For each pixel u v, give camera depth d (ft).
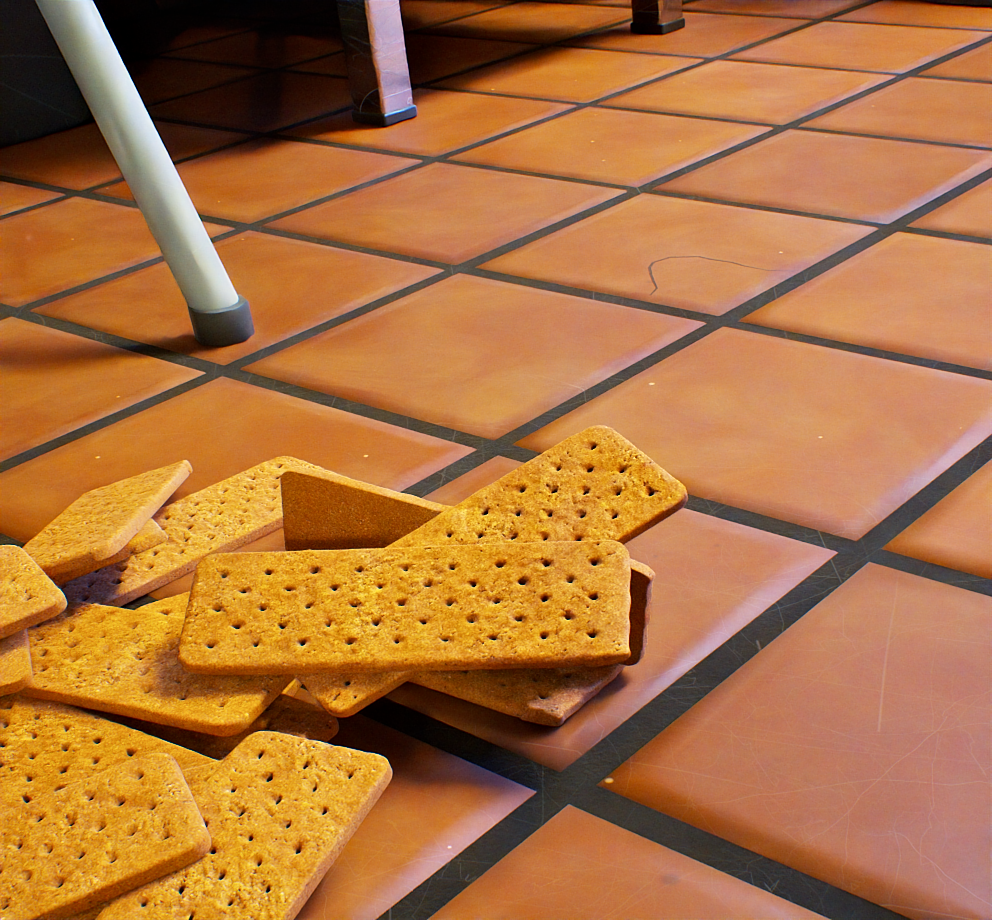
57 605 1.452
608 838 1.279
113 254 2.780
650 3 4.097
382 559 1.417
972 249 2.473
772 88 3.513
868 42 3.863
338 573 1.414
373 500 1.516
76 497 1.916
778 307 2.311
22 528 1.853
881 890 1.202
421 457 1.945
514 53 4.066
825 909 1.193
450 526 1.447
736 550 1.682
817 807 1.295
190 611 1.414
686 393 2.059
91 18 2.182
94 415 2.143
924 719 1.390
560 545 1.394
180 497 1.895
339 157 3.258
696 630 1.547
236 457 1.984
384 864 1.271
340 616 1.386
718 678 1.477
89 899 1.160
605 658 1.319
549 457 1.480
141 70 4.223
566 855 1.264
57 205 3.095
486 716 1.443
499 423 2.018
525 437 1.977
